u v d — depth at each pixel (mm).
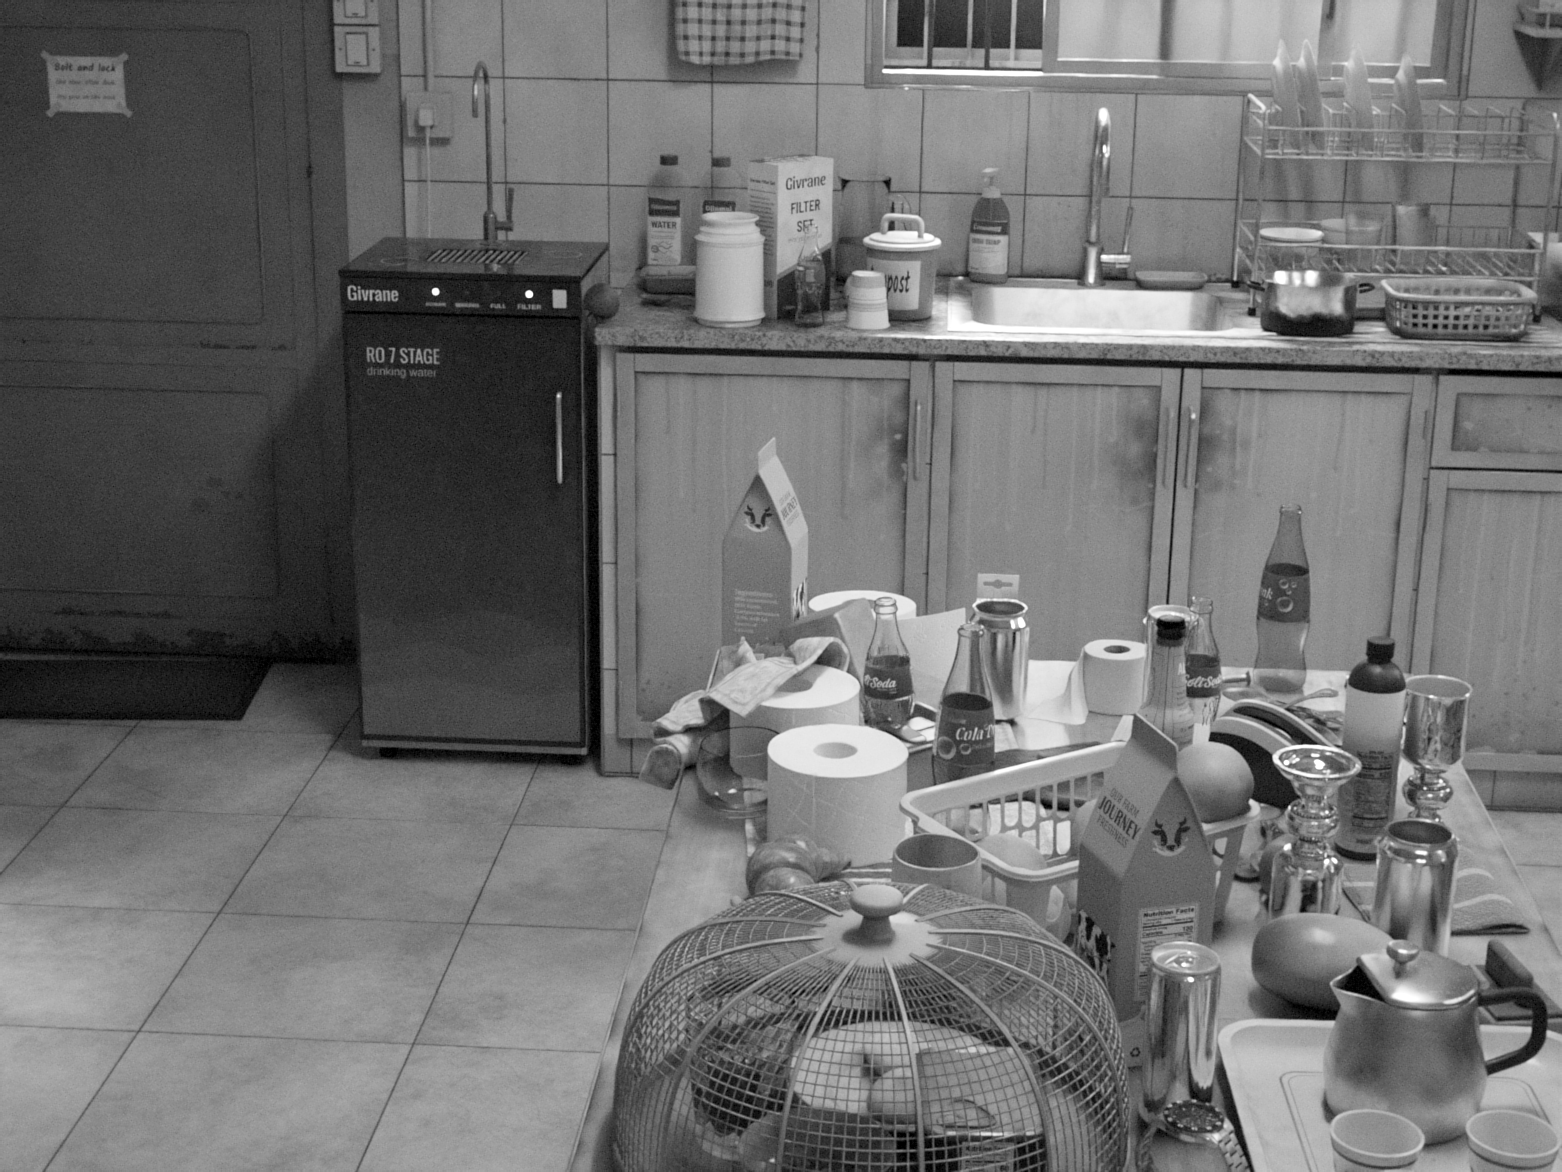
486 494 4302
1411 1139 1688
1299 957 1945
